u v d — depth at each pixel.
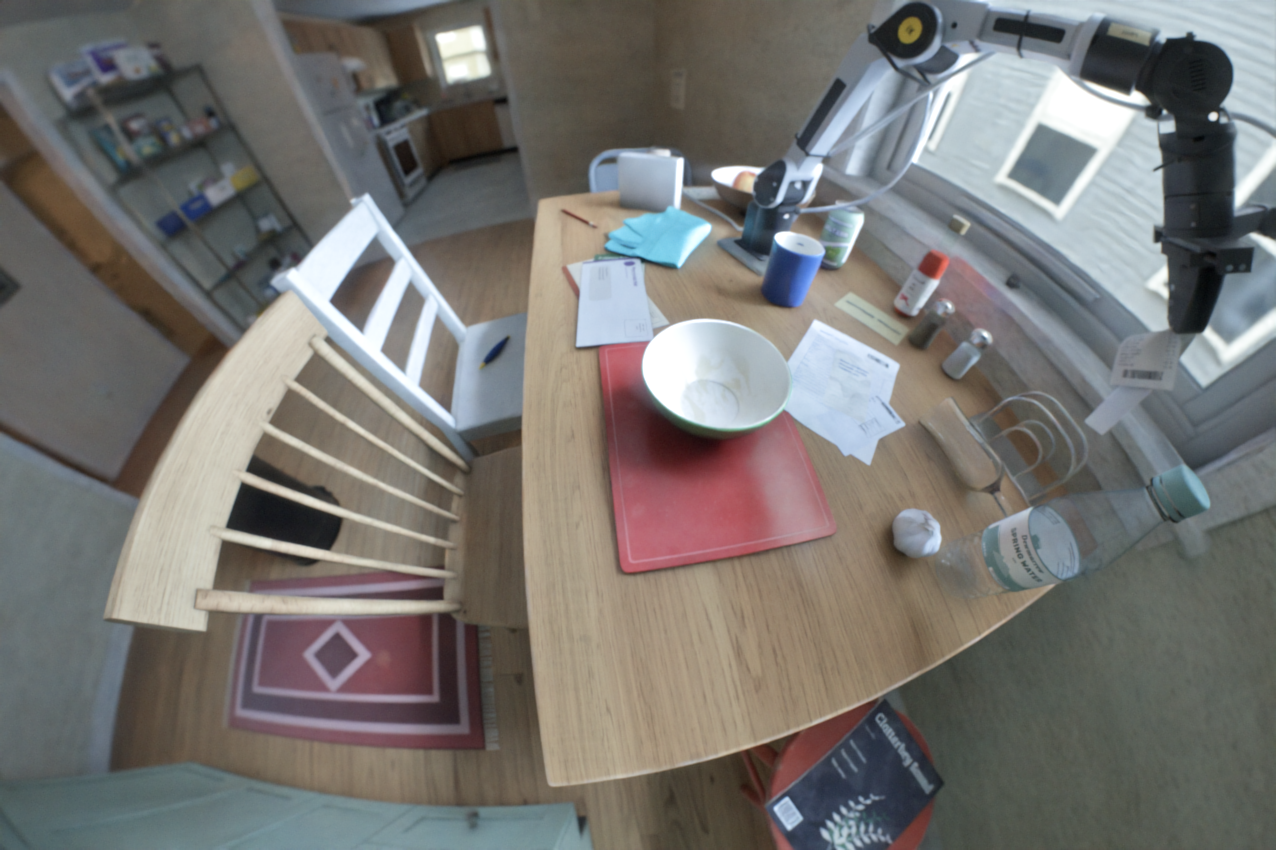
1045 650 0.326
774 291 0.456
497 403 0.757
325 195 1.681
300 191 1.578
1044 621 0.335
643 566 0.271
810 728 0.401
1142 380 0.159
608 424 0.348
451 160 4.081
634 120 1.853
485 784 0.643
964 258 0.385
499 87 3.622
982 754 0.403
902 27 0.169
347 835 0.364
